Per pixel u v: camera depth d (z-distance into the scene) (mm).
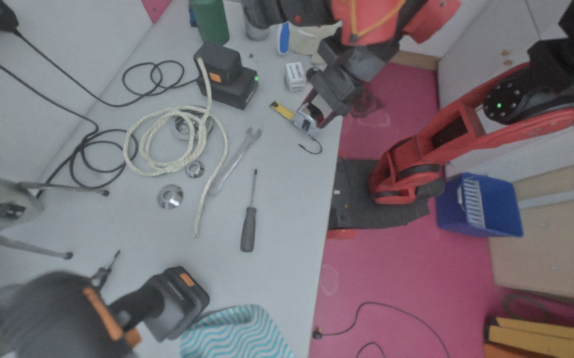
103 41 537
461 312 1147
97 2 502
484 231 1138
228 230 430
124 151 477
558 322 1134
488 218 1272
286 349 355
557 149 920
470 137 541
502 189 1235
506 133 482
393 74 1833
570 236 942
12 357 344
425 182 767
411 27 309
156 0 656
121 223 431
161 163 474
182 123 526
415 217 1175
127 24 591
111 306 219
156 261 405
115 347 175
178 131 501
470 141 539
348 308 1143
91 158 486
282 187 469
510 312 1148
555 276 960
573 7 345
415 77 1825
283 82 590
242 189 465
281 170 485
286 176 479
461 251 1271
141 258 406
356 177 1261
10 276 389
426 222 1335
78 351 160
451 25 1536
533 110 441
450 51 1653
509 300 1169
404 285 1192
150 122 528
